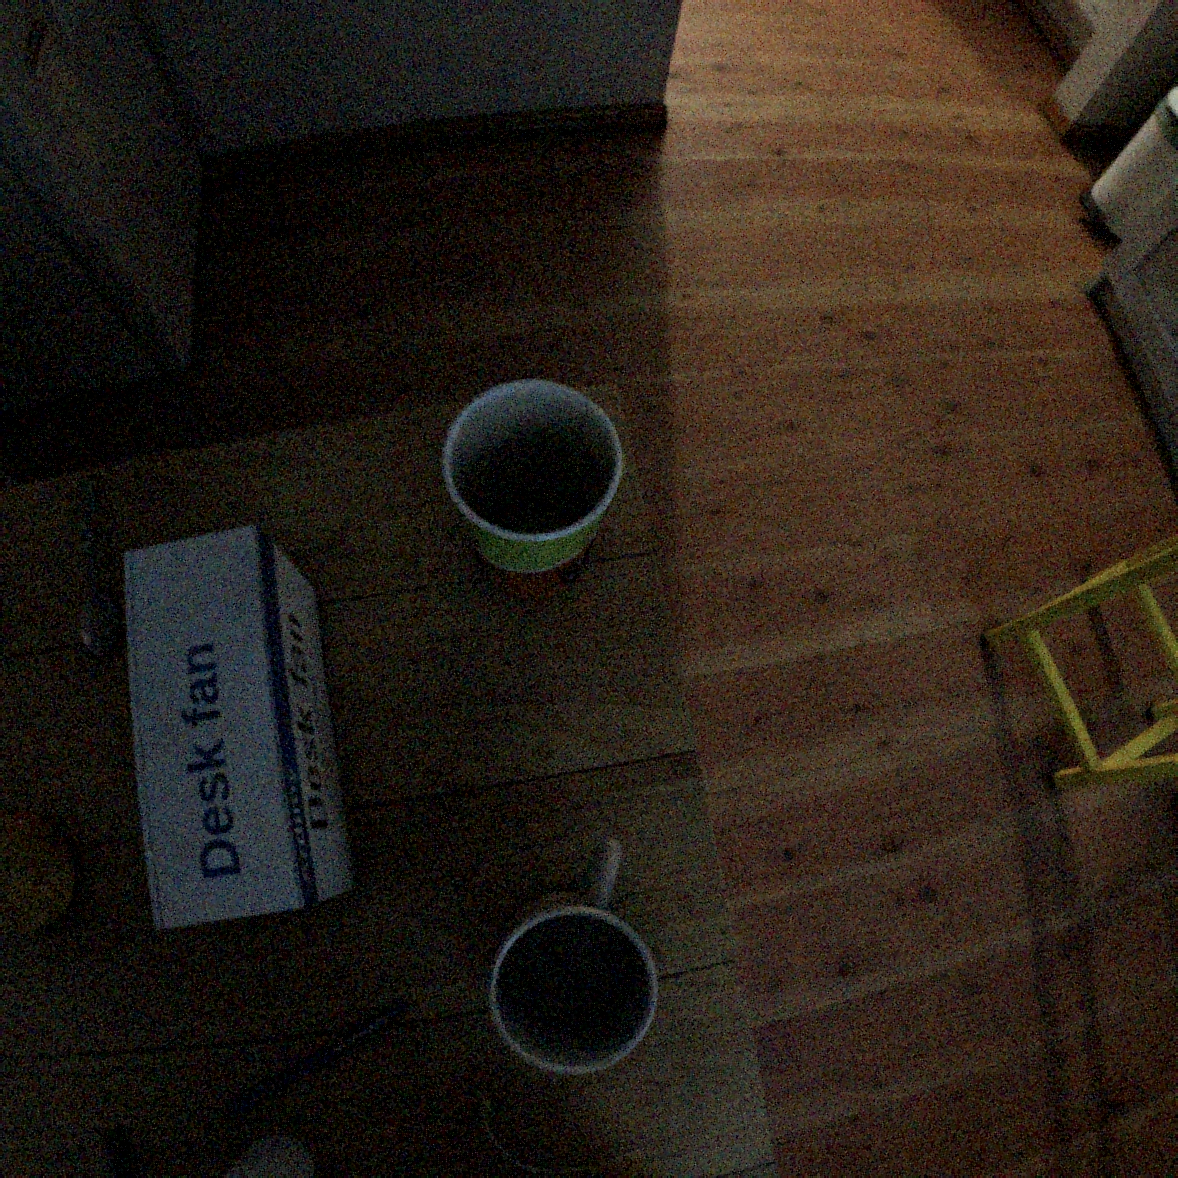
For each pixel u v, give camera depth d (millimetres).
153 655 341
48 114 780
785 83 1660
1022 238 1578
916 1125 1055
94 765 433
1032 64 1805
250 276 1395
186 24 1113
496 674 468
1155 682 1292
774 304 1453
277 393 1326
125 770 434
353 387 1338
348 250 1424
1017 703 1261
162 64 1175
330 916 421
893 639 1277
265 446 499
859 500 1345
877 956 1129
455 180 1492
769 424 1374
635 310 1423
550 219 1475
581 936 423
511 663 470
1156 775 964
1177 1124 1063
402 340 1372
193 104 1281
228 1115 378
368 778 445
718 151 1568
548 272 1436
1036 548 1348
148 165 1116
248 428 1303
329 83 1320
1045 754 1239
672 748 462
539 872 437
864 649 1268
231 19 1130
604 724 464
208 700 337
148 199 1115
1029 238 1581
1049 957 1141
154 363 1255
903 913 1151
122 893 414
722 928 435
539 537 344
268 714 338
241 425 1304
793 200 1541
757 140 1589
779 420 1378
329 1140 385
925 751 1226
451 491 348
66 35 813
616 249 1463
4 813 419
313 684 420
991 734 1242
